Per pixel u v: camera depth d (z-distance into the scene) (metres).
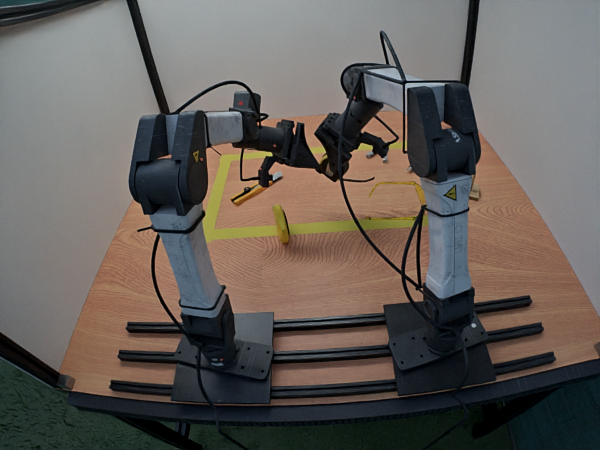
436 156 0.424
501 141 1.050
